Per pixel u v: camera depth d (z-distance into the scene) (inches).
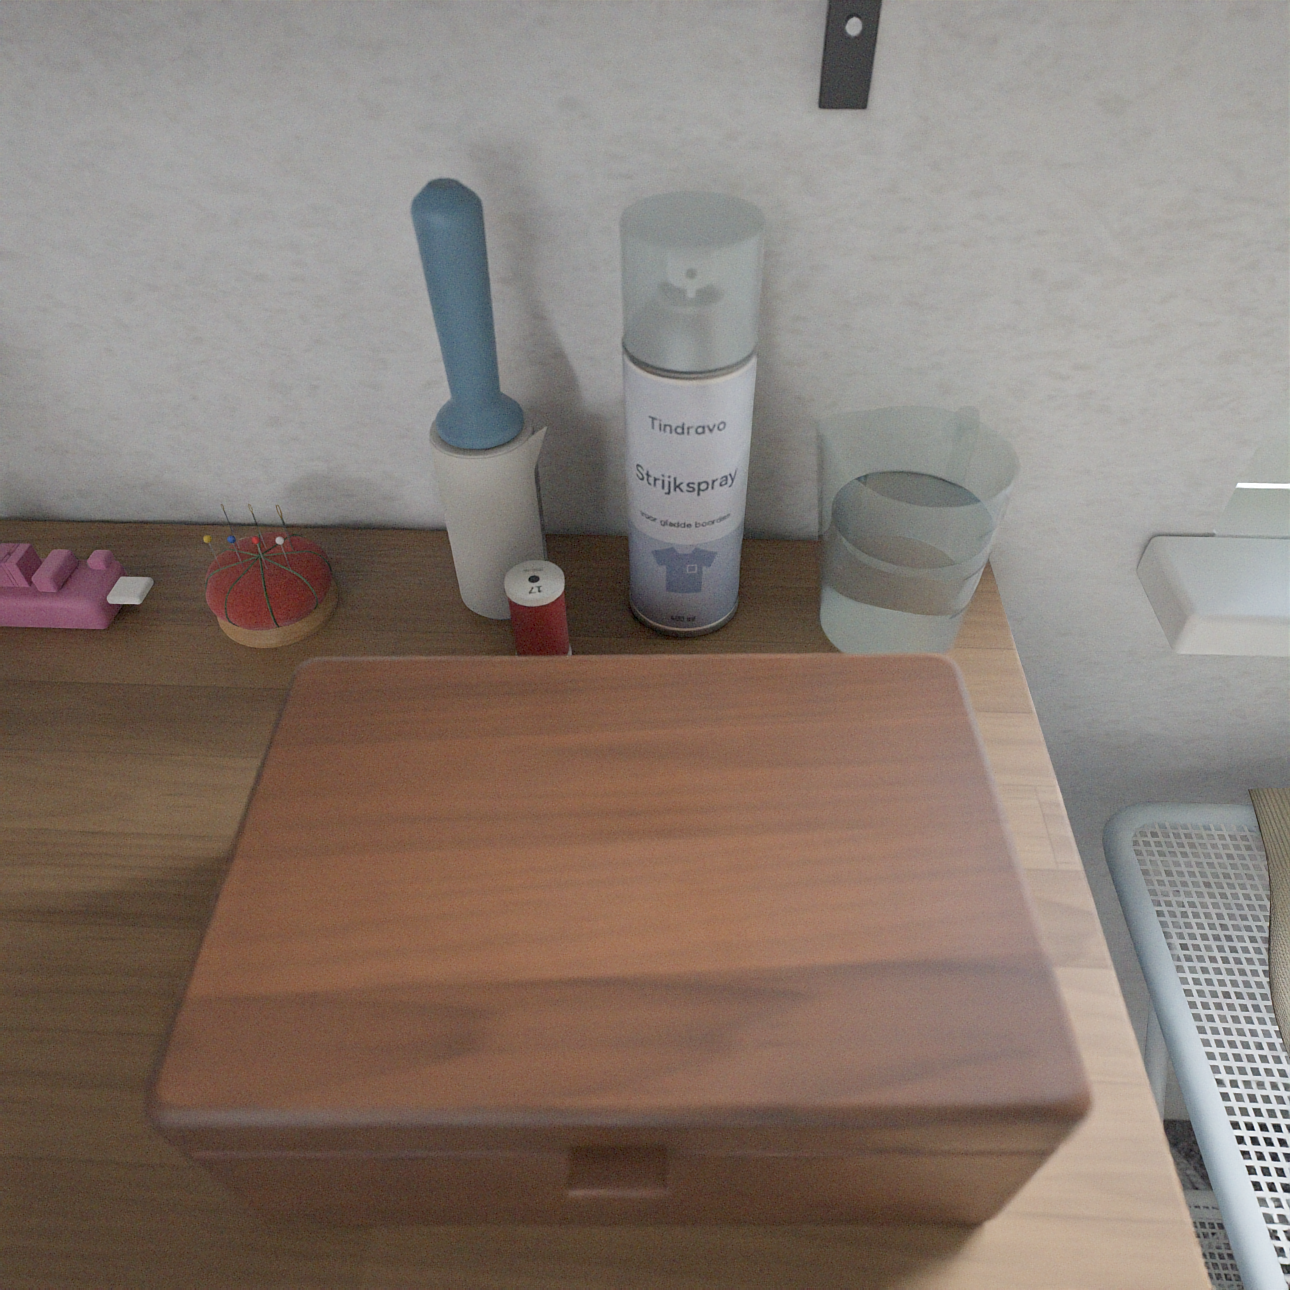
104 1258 11.76
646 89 15.57
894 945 10.34
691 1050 9.58
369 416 20.34
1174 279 17.35
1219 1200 18.31
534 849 11.23
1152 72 15.03
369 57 15.45
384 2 14.89
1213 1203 30.30
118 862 15.70
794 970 10.15
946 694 12.86
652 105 15.74
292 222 17.45
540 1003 9.93
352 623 19.61
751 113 15.75
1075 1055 9.51
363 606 19.96
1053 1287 11.45
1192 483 20.47
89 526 21.95
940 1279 11.52
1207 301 17.61
